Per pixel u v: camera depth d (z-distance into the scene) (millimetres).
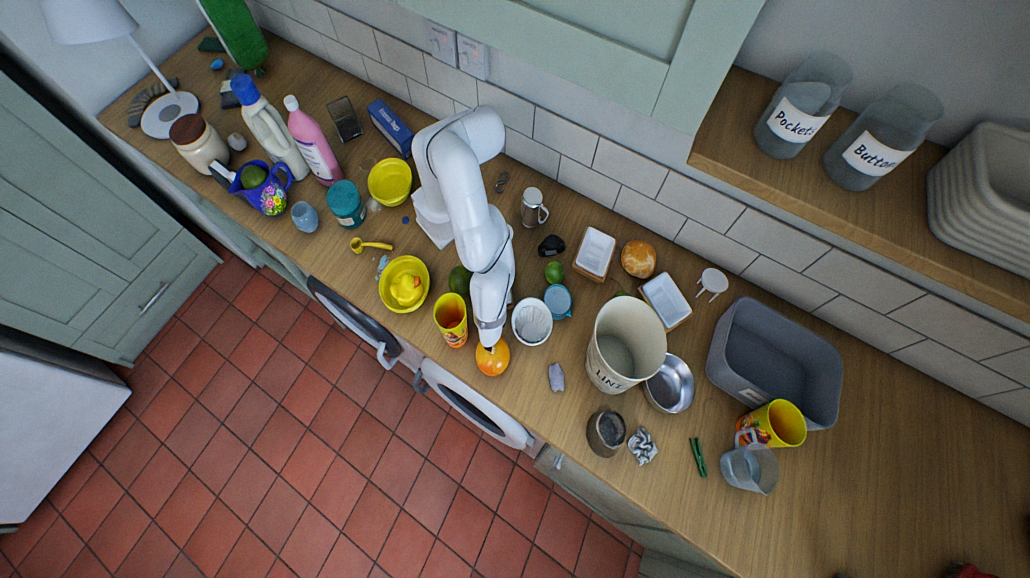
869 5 524
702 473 793
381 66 1190
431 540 1530
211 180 1121
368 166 1144
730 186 832
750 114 611
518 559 1504
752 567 734
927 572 732
